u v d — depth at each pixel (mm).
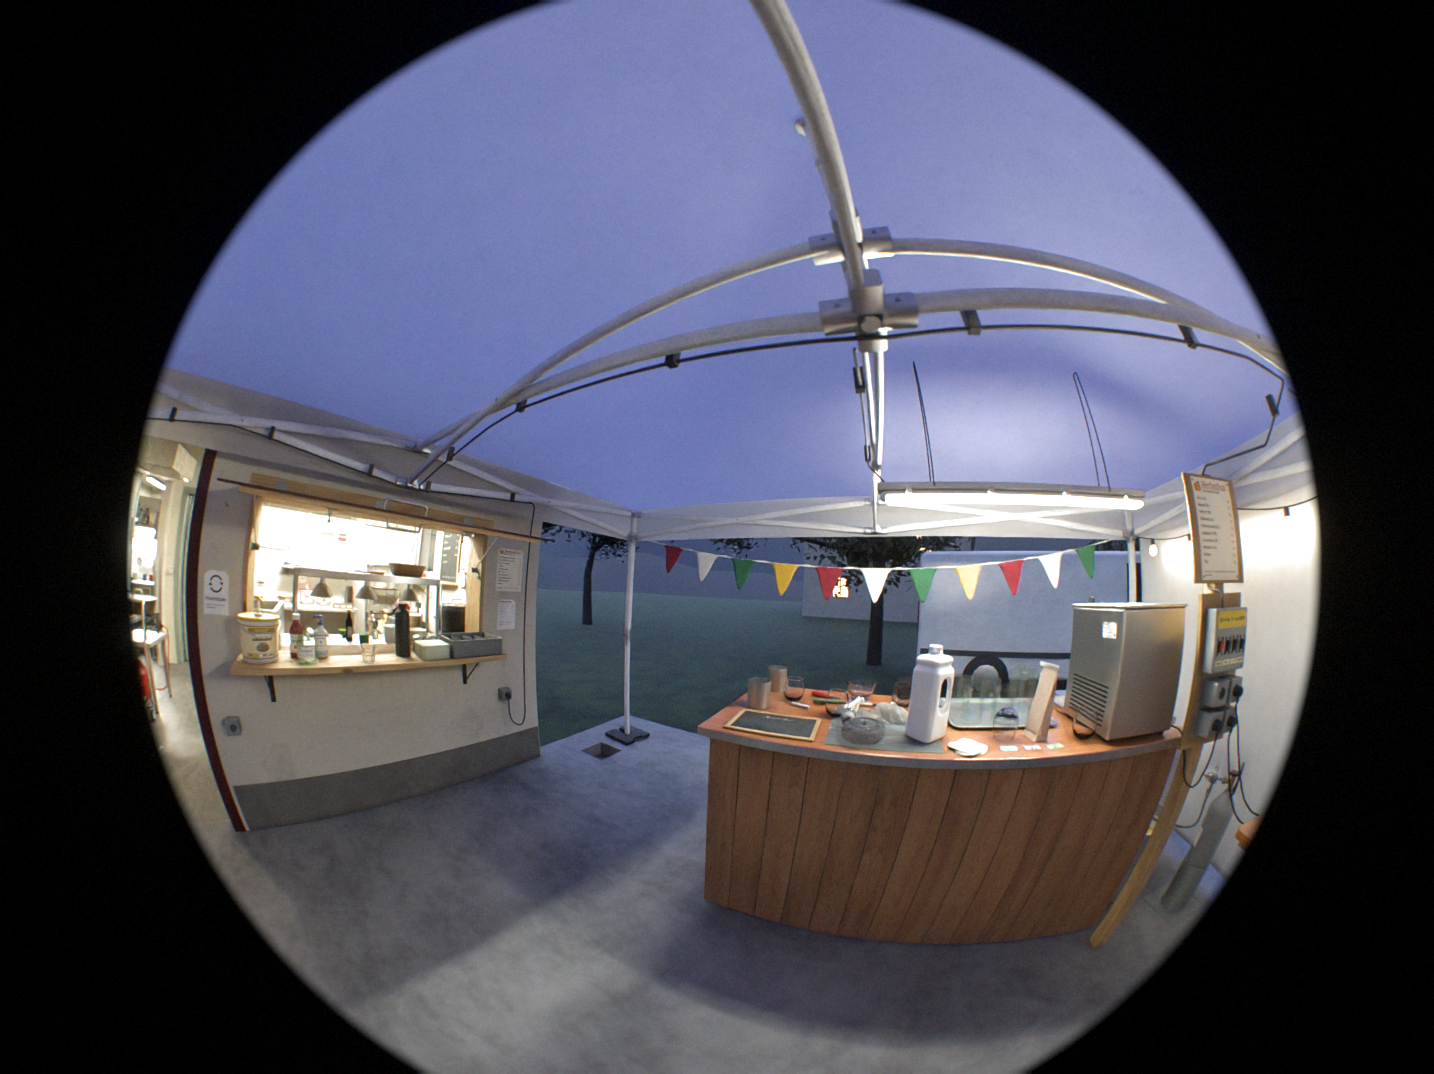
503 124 258
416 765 1298
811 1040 332
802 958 702
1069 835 523
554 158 430
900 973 539
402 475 1222
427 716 1447
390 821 943
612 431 1806
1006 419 1267
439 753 1459
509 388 790
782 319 472
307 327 416
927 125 316
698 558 2725
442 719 1536
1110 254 310
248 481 533
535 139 346
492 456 1660
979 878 635
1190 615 728
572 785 1883
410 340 757
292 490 767
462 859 941
